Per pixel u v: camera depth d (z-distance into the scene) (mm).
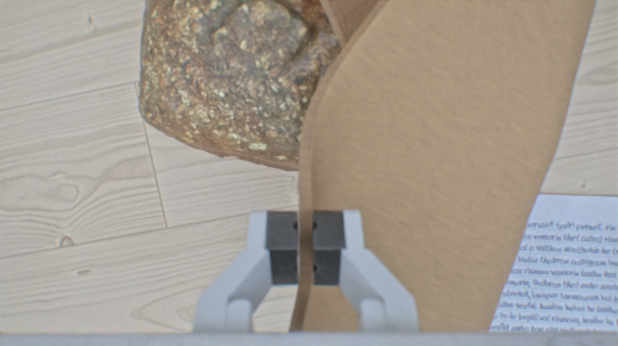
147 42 244
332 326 203
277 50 213
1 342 111
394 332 113
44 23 308
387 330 120
